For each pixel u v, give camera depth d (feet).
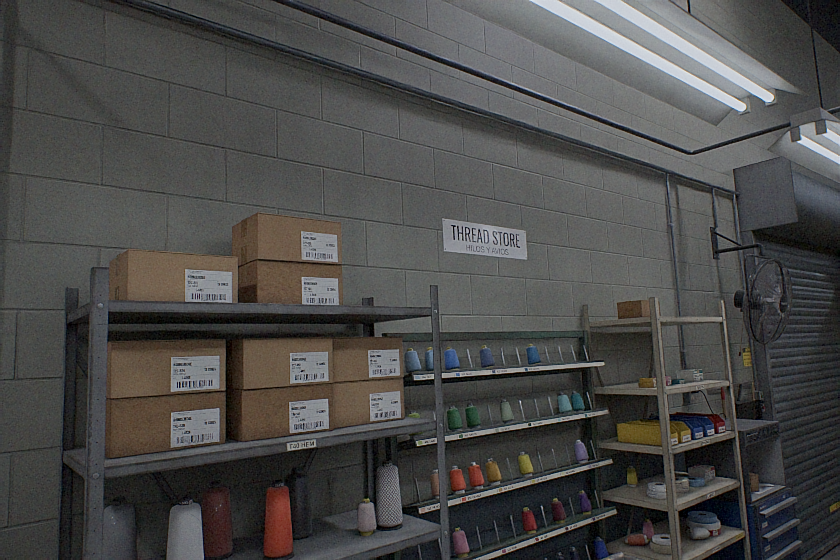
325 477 7.336
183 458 4.873
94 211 6.056
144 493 6.025
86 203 6.018
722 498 11.536
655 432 10.044
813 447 17.055
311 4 8.089
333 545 6.057
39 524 5.439
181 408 5.305
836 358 19.459
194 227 6.688
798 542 11.826
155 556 6.017
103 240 6.076
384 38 8.284
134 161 6.365
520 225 10.316
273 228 6.091
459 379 8.653
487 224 9.783
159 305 4.903
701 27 4.911
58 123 5.947
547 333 10.087
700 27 4.923
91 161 6.096
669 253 13.548
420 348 8.552
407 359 7.898
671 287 13.412
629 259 12.431
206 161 6.873
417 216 8.831
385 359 6.848
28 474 5.433
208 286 5.530
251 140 7.268
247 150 7.218
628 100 13.230
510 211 10.194
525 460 9.040
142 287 5.157
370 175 8.367
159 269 5.268
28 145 5.758
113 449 4.913
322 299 6.351
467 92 9.874
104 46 6.317
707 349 14.140
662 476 11.736
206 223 6.781
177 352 5.329
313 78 7.959
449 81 9.632
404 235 8.625
